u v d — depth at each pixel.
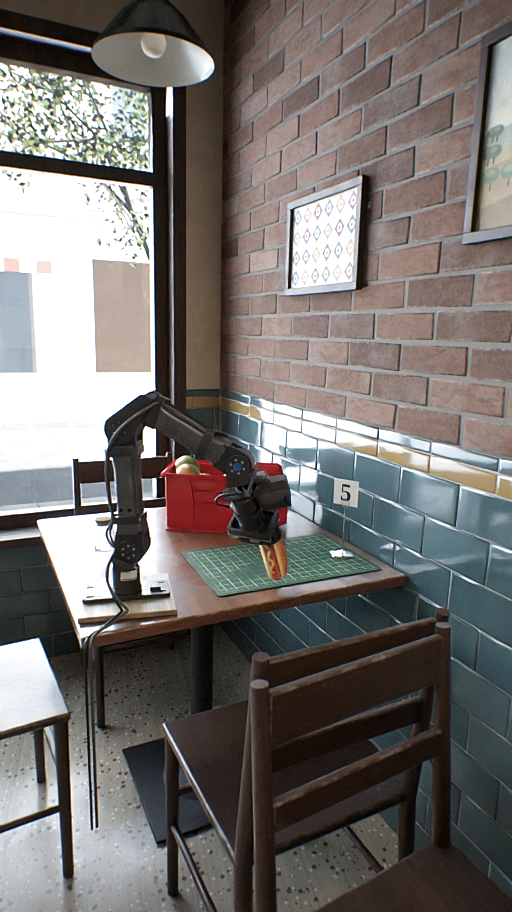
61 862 1.519
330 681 0.875
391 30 1.416
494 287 1.196
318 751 1.009
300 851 1.570
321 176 1.730
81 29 2.048
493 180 1.167
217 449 1.204
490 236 1.169
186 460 1.846
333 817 1.103
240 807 0.974
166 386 2.528
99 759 1.886
